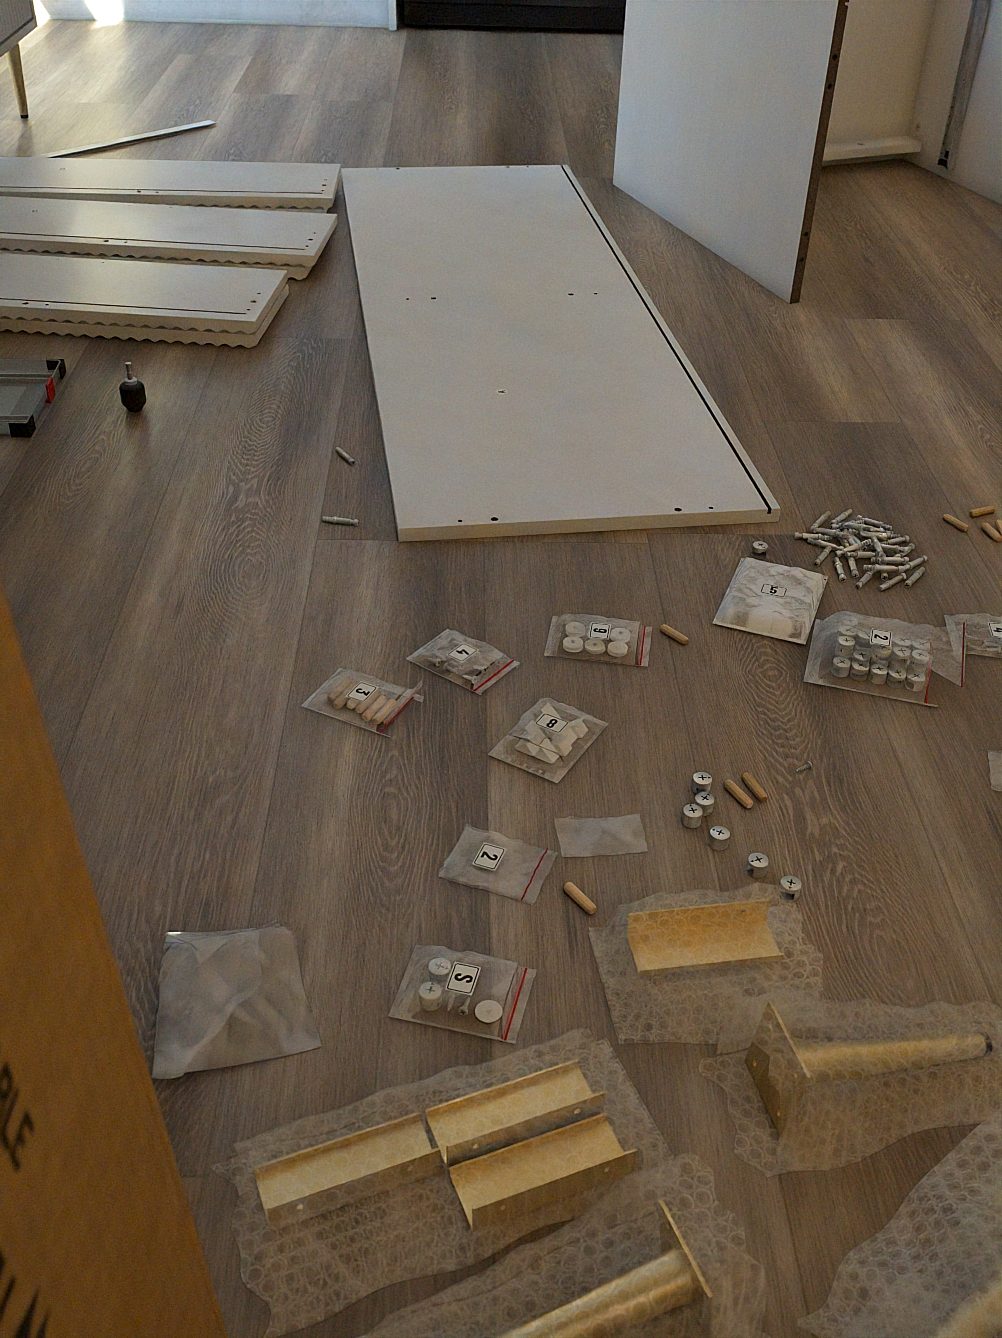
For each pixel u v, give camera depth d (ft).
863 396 5.317
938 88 7.652
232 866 3.129
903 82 7.760
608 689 3.721
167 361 5.396
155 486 4.570
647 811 3.322
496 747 3.470
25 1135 1.050
